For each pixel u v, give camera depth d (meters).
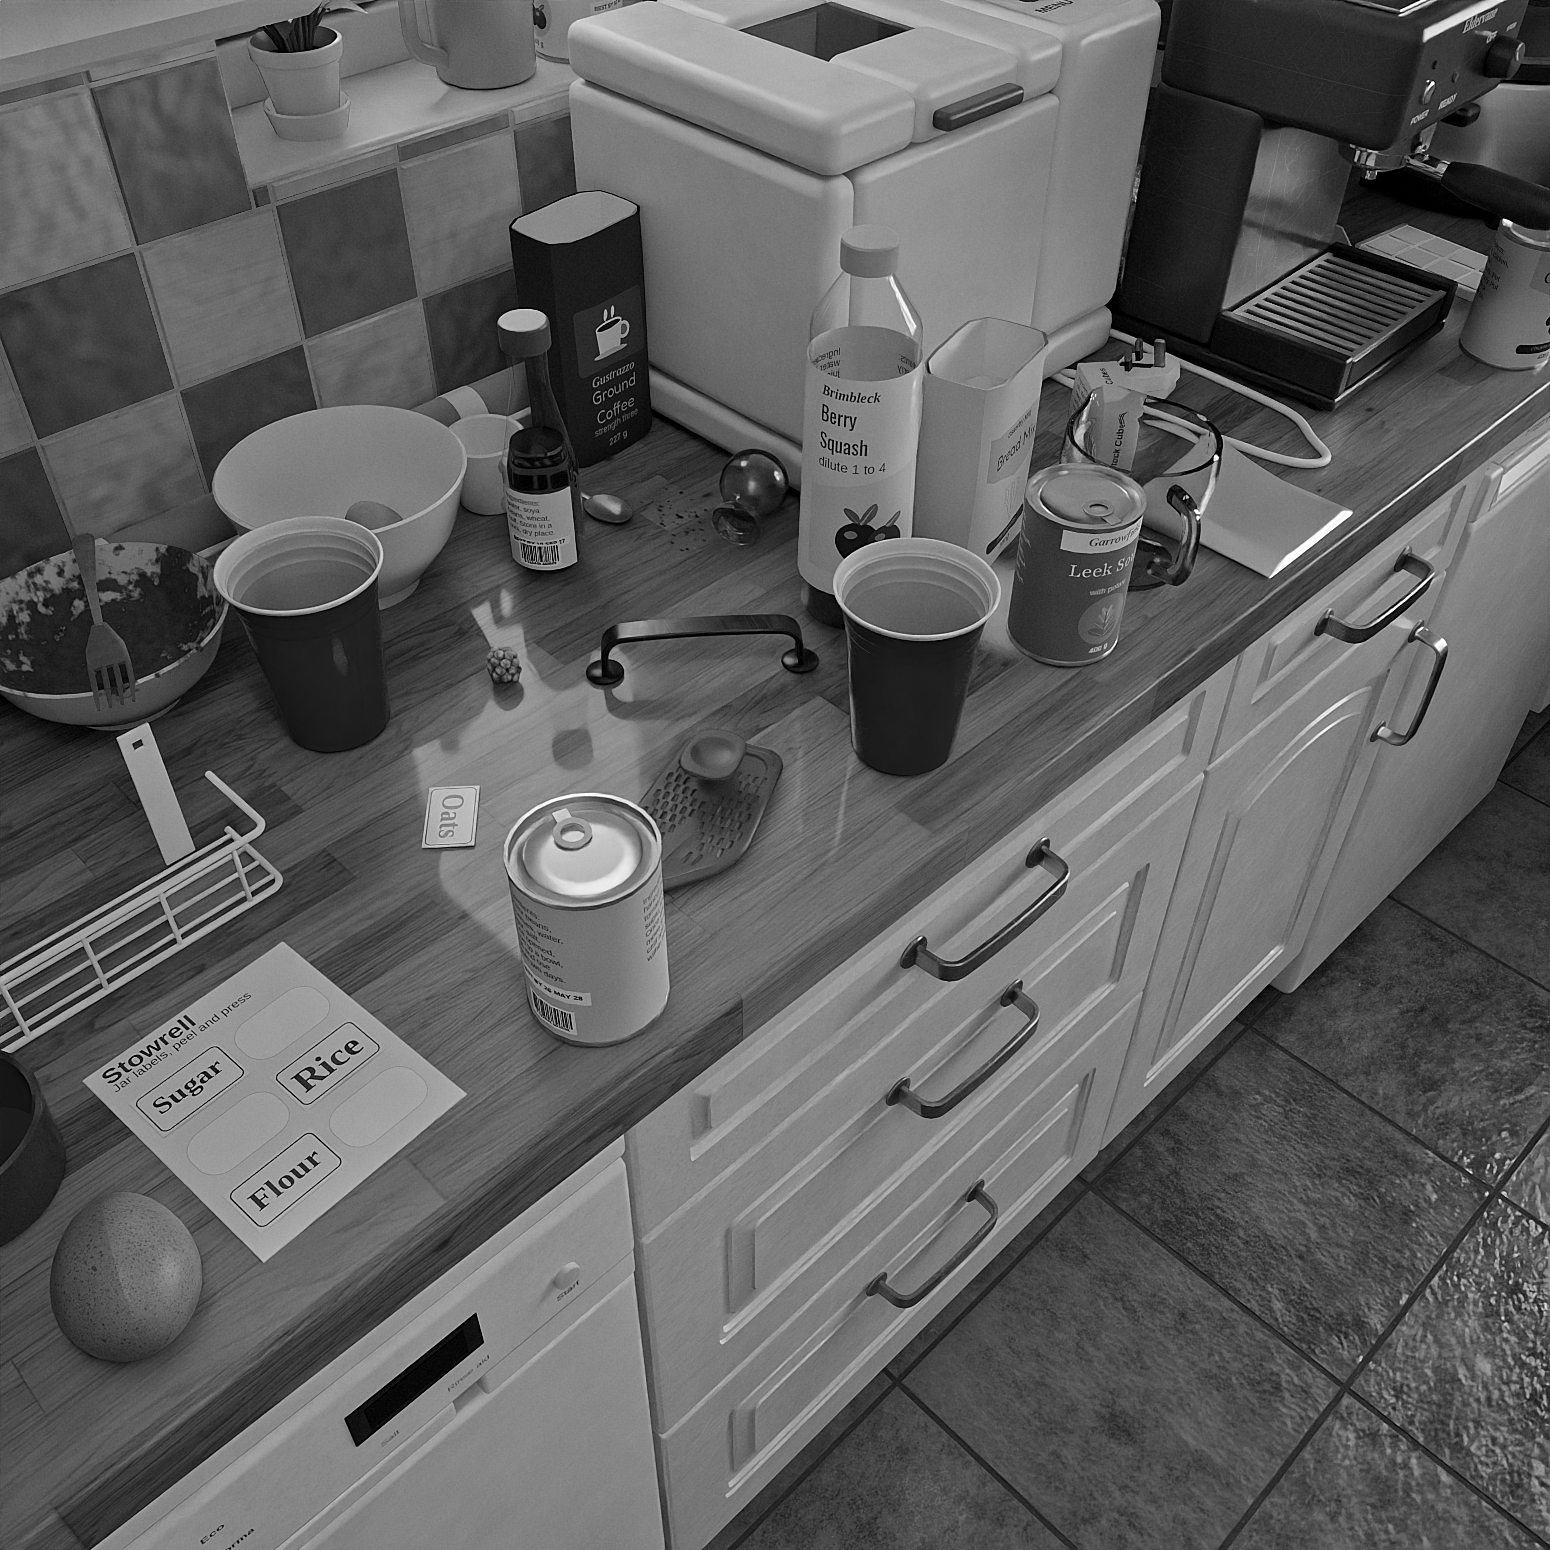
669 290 1.113
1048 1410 1.554
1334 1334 1.616
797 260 1.000
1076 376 1.166
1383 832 1.797
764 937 0.823
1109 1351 1.600
